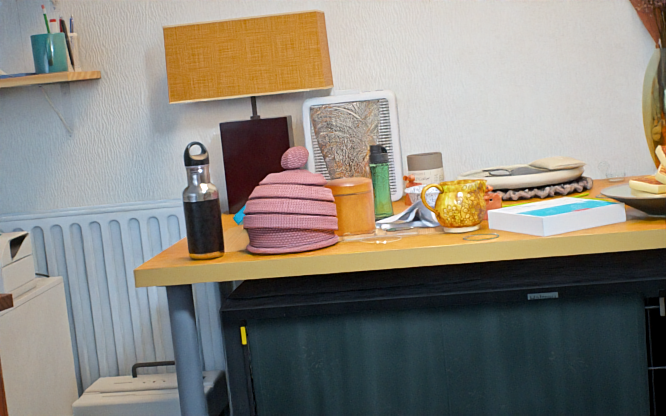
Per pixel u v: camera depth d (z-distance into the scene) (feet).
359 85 9.346
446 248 6.659
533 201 8.155
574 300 6.866
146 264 7.075
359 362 7.059
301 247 6.890
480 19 9.152
